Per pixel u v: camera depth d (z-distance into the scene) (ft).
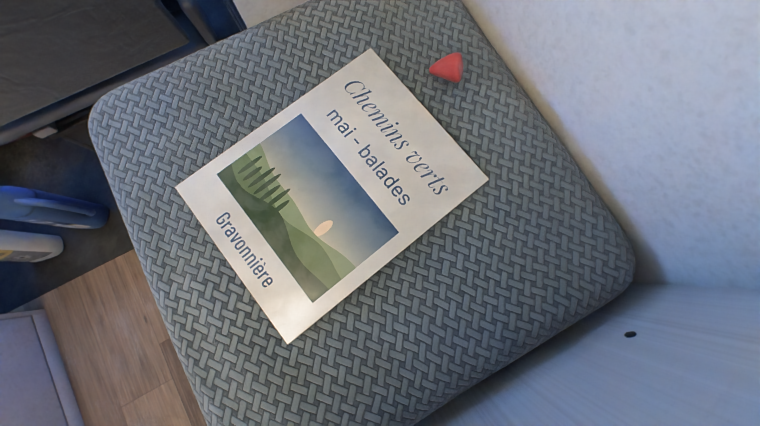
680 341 0.752
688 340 0.742
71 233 2.737
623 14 0.763
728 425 0.518
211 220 0.963
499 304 0.939
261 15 1.196
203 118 1.042
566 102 1.047
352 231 0.960
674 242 0.940
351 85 1.048
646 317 0.913
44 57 1.351
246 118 1.048
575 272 0.964
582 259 0.973
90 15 1.290
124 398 2.489
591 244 0.983
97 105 1.066
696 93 0.707
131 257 2.703
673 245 0.948
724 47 0.628
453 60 0.986
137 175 1.005
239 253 0.946
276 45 1.098
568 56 0.955
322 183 0.987
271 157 1.001
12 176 2.829
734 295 0.804
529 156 1.034
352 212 0.971
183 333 0.920
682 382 0.642
